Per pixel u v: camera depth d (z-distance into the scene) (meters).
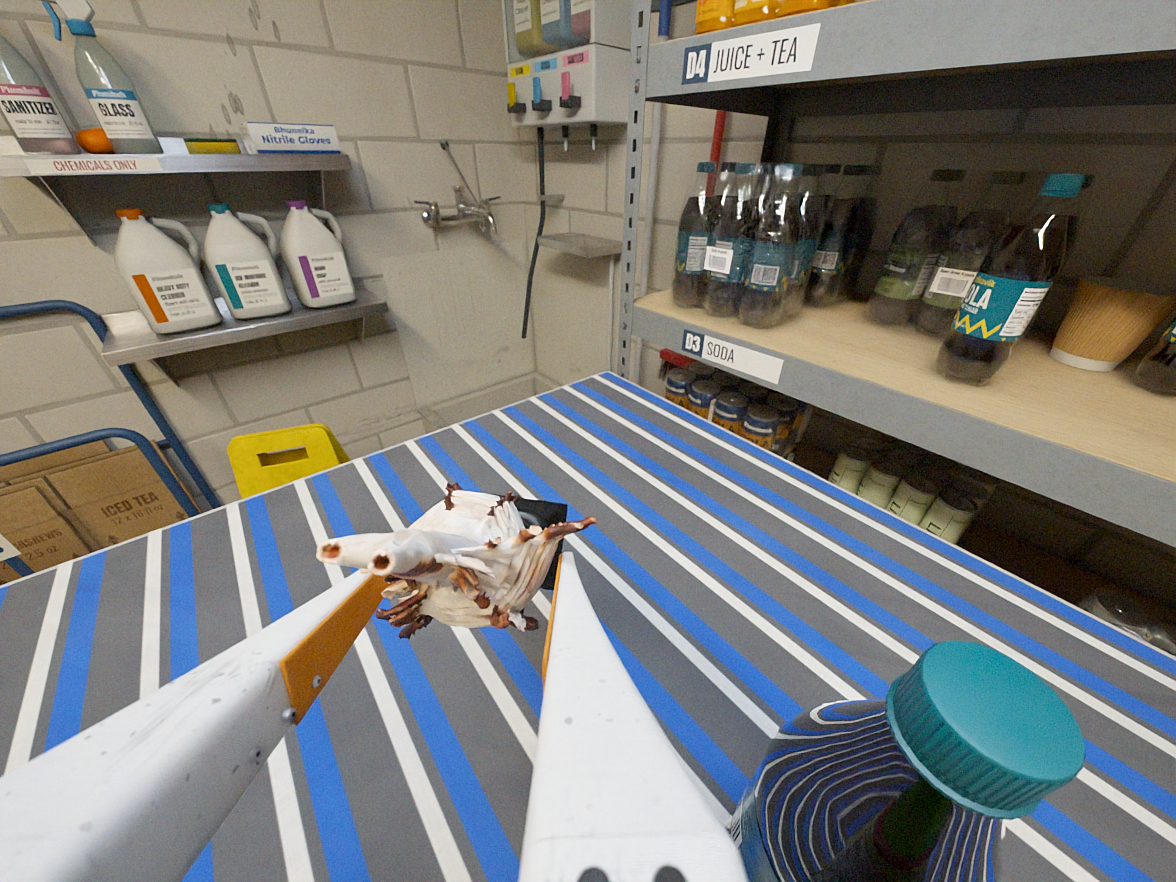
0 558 0.921
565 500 0.496
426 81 1.333
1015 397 0.519
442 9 1.281
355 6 1.154
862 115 0.818
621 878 0.053
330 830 0.250
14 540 1.097
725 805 0.263
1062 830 0.253
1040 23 0.347
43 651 0.336
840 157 0.870
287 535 0.445
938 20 0.390
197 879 0.231
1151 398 0.522
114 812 0.062
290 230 1.150
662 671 0.332
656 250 1.311
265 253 1.121
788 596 0.391
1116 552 0.769
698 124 1.067
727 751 0.288
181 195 1.094
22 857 0.055
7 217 0.931
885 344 0.662
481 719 0.302
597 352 1.706
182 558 0.417
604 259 1.486
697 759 0.284
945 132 0.741
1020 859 0.242
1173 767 0.280
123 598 0.379
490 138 1.530
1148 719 0.305
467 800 0.264
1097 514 0.431
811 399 0.621
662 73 0.610
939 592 0.396
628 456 0.571
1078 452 0.426
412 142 1.380
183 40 0.987
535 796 0.065
